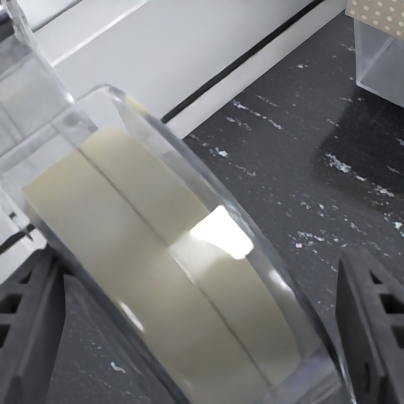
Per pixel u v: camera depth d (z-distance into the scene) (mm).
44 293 157
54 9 401
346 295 164
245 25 493
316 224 446
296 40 521
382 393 133
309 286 426
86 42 393
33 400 141
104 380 396
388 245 440
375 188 459
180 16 437
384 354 136
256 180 460
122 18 402
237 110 486
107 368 399
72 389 393
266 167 465
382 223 447
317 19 532
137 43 423
